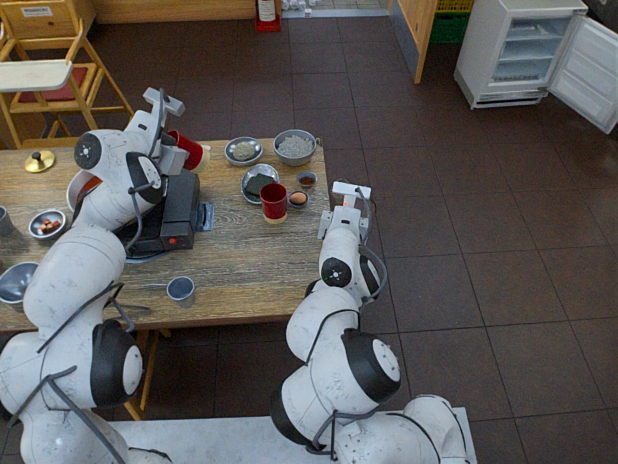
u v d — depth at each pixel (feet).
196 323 4.136
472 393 6.055
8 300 3.901
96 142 2.710
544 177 8.548
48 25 10.469
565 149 9.040
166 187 4.765
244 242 4.611
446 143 9.078
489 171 8.618
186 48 11.042
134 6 11.435
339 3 12.546
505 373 6.228
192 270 4.398
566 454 5.597
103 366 1.951
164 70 10.465
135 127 3.155
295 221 4.787
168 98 3.170
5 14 6.630
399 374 2.195
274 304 4.189
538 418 5.863
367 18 12.062
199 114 9.507
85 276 2.071
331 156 8.792
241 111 9.586
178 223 4.385
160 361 6.256
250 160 5.212
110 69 10.469
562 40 8.581
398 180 8.431
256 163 5.304
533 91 9.398
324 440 2.221
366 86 10.195
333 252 3.213
